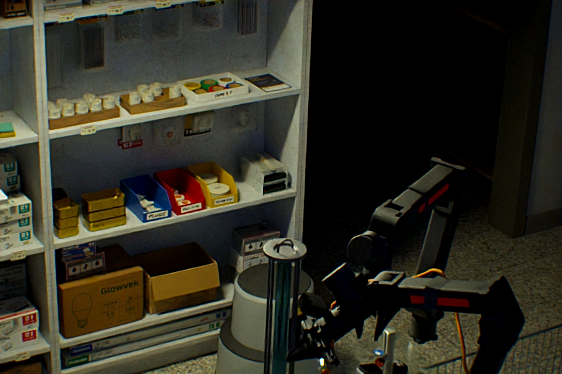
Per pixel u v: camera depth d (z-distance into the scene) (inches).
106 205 166.33
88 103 161.67
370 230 109.18
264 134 184.77
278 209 185.35
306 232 219.55
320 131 259.03
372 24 321.38
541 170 217.14
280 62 176.52
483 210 229.14
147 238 181.75
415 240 218.09
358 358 184.82
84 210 166.83
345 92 278.77
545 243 218.41
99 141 171.71
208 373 180.22
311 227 221.27
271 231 182.96
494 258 213.10
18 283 170.47
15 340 167.69
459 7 224.84
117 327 174.12
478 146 233.94
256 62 179.23
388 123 263.90
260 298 167.28
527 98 208.60
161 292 175.46
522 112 210.43
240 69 178.37
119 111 161.83
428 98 277.21
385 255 107.40
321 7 317.58
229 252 190.02
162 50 171.04
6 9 148.99
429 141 256.23
